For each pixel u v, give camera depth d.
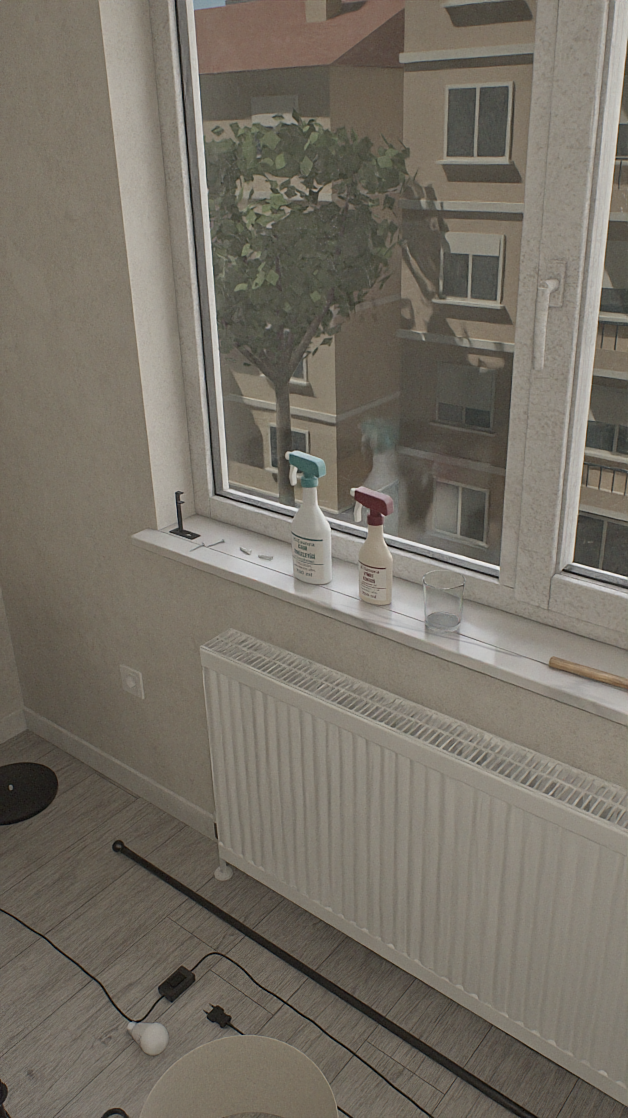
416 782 1.687
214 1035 1.924
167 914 2.223
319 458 1.769
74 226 1.937
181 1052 1.890
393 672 1.809
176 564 2.133
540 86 1.351
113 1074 1.850
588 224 1.377
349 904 1.957
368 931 1.947
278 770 1.954
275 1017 1.959
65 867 2.373
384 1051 1.880
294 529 1.835
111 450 2.135
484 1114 1.756
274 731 1.914
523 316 1.497
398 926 1.875
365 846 1.858
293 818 1.973
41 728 2.860
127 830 2.492
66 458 2.264
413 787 1.697
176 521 2.173
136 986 2.038
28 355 2.210
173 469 2.122
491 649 1.613
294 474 1.816
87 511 2.289
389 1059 1.864
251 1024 1.945
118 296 1.928
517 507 1.634
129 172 1.820
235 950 2.120
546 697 1.593
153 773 2.544
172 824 2.509
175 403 2.074
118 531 2.234
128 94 1.772
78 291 2.005
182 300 1.982
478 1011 1.808
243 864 2.166
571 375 1.466
